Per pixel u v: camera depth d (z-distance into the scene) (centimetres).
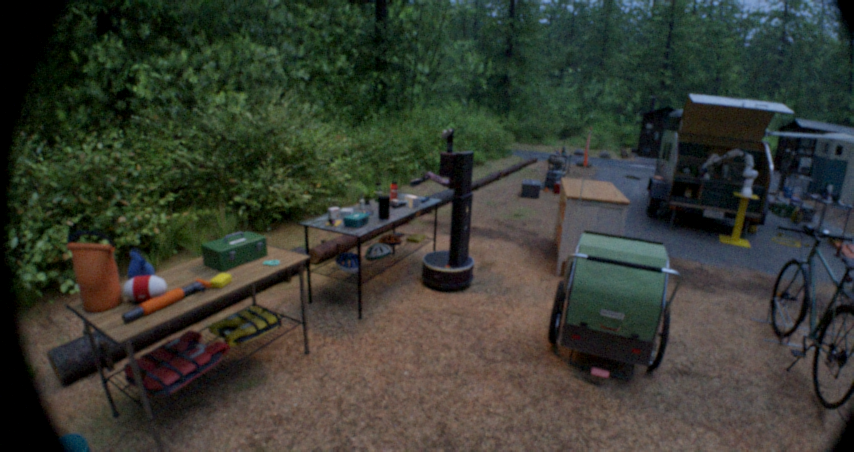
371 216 340.2
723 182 594.7
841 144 948.3
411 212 360.6
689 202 624.1
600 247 254.3
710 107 598.9
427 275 371.6
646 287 230.4
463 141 1105.2
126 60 403.0
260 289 346.7
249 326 231.5
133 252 189.5
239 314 243.0
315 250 409.0
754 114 576.7
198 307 182.1
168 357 196.3
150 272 189.0
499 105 2245.9
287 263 235.6
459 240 359.1
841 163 1041.4
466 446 196.8
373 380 243.2
